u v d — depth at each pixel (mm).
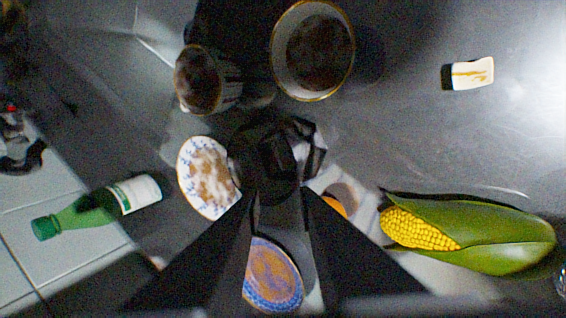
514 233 205
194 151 433
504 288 264
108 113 563
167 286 67
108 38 763
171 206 533
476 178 252
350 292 60
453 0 226
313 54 291
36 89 638
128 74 667
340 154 317
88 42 699
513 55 215
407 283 62
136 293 65
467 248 215
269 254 415
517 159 232
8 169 472
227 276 77
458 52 233
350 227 96
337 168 324
